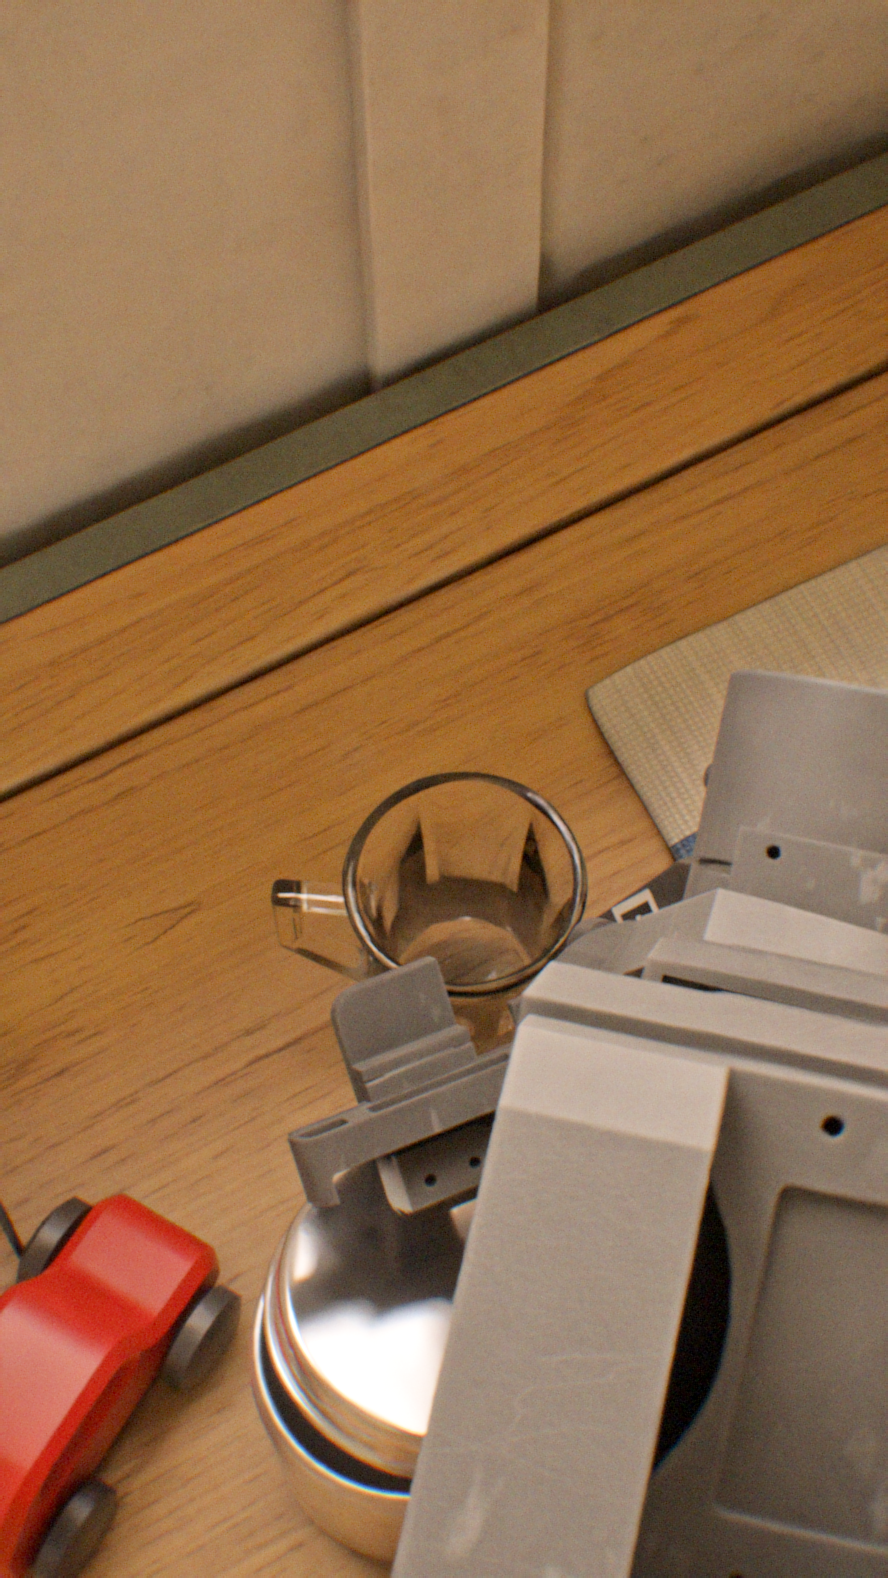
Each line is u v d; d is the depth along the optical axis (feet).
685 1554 0.970
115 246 2.712
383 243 2.885
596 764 2.895
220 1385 2.638
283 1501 2.593
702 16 2.886
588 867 2.848
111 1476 2.604
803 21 2.991
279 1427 2.292
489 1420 0.903
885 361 3.094
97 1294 2.537
